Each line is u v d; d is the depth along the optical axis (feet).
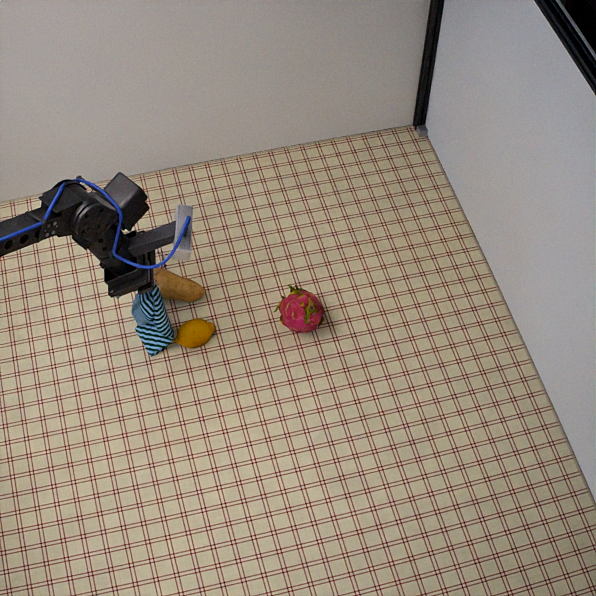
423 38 6.484
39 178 6.577
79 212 4.855
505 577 5.262
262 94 6.521
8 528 5.353
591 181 4.836
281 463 5.623
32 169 6.495
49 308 6.173
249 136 6.797
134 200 5.126
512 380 5.954
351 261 6.424
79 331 6.083
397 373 5.967
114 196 5.127
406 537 5.387
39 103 6.074
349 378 5.941
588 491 5.552
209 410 5.801
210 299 6.236
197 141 6.705
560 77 4.910
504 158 5.826
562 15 4.694
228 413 5.793
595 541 5.381
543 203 5.435
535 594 5.208
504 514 5.469
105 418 5.754
